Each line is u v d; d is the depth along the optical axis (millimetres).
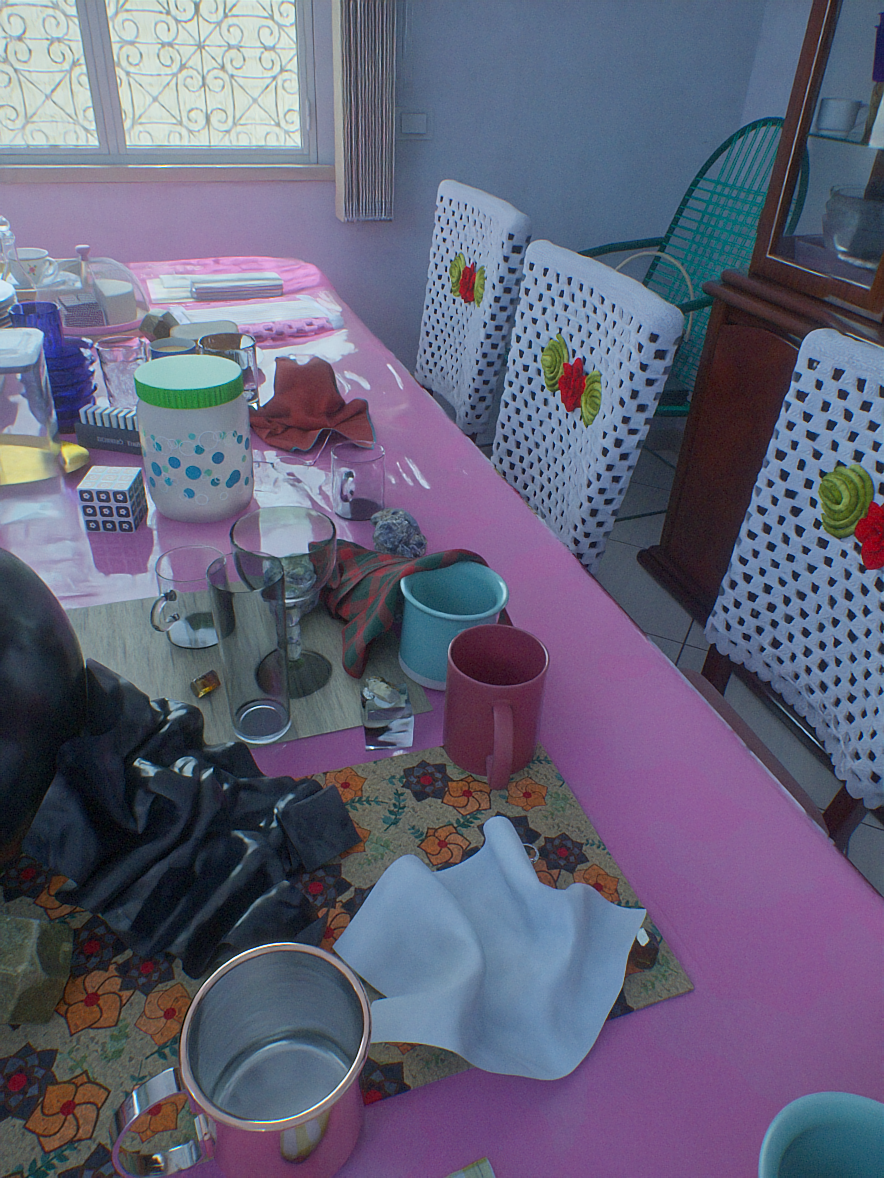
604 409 1286
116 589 893
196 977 532
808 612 1155
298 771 690
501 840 569
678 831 652
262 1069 489
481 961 496
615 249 2543
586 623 861
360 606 820
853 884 602
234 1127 381
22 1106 468
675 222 2527
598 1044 516
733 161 2348
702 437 2146
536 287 1464
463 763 687
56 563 929
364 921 550
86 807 547
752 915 592
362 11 1952
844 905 591
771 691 1939
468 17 2145
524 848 573
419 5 2094
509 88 2270
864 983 547
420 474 1142
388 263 2416
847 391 1060
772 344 1860
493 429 2838
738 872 620
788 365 1825
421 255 2435
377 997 529
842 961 560
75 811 519
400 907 547
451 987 469
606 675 798
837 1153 420
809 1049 517
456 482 1116
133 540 975
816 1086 500
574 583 915
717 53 2407
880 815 1664
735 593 1245
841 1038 522
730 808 665
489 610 736
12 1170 443
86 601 873
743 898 603
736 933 582
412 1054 501
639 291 1225
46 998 494
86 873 514
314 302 1752
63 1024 507
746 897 603
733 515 2078
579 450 1401
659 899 603
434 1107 482
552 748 725
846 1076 504
